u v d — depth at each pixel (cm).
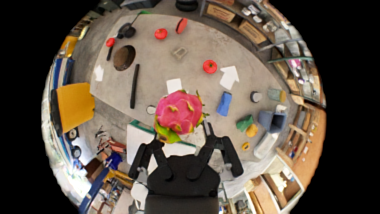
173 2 65.6
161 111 10.7
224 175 7.8
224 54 36.5
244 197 271.6
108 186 156.0
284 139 151.6
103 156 168.2
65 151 81.3
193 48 36.5
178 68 40.0
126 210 137.3
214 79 41.2
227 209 211.6
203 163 8.4
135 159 10.2
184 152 54.6
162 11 76.2
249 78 39.6
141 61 38.6
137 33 32.3
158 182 7.7
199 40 34.7
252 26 50.9
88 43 75.9
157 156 9.9
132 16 25.7
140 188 29.5
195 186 7.0
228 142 10.4
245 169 177.6
